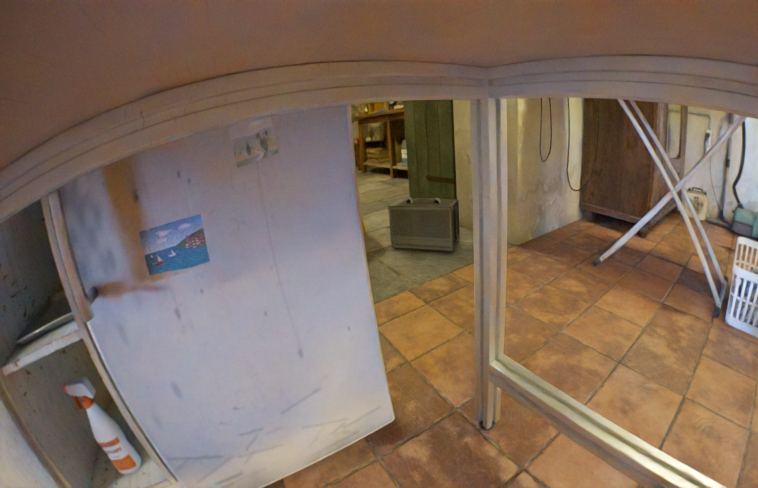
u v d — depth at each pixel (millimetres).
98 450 398
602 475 599
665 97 271
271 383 516
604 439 461
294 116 432
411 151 2421
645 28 188
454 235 1857
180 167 337
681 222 2199
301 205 482
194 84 222
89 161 160
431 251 1840
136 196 298
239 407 479
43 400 240
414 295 1412
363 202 3073
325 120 467
